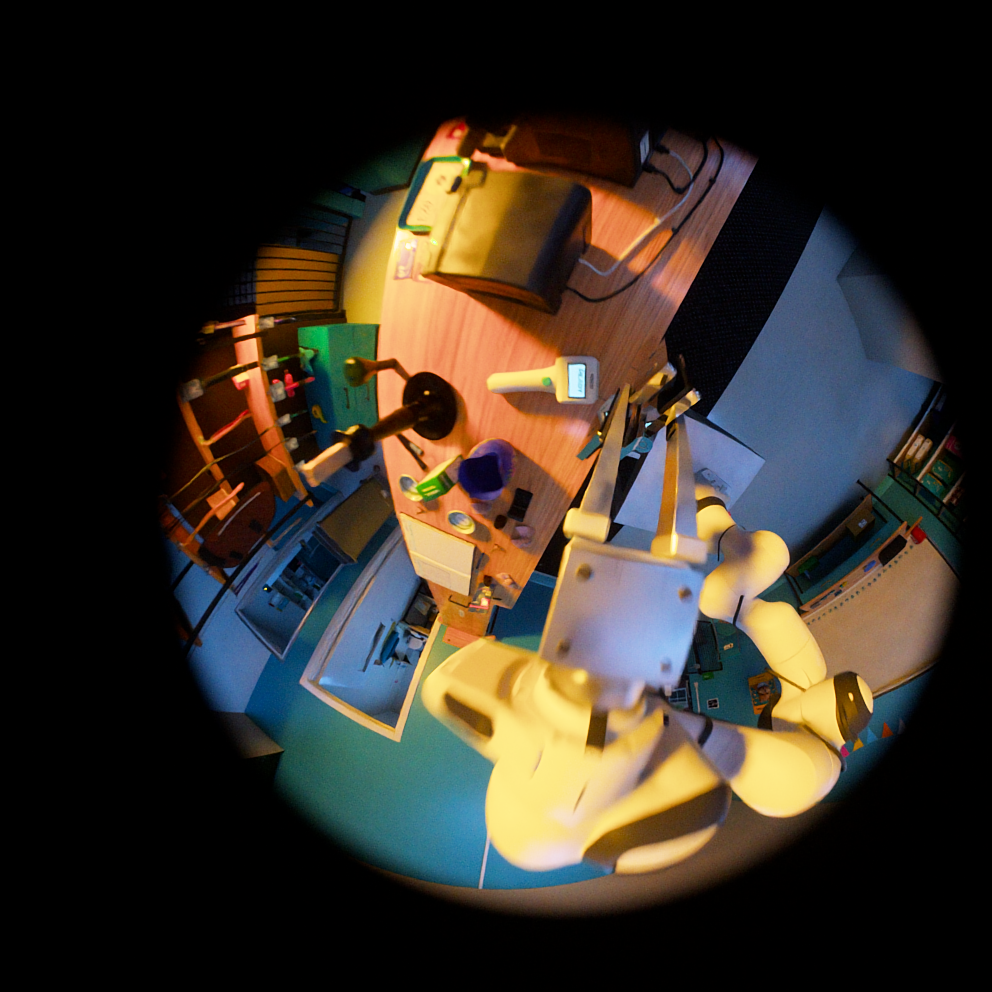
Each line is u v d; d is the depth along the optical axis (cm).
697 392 10.0
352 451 20.0
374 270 52.0
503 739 5.9
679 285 19.2
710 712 214.5
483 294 21.4
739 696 188.8
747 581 29.3
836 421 77.2
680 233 12.6
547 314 25.7
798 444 102.0
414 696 110.0
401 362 30.7
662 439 50.7
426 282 20.2
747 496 142.9
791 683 16.7
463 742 99.1
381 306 71.5
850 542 121.8
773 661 22.0
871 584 80.9
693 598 7.9
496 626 187.2
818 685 12.3
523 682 9.2
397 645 264.9
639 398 11.5
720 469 53.2
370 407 110.5
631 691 7.1
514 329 27.7
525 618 205.3
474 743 101.8
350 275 48.0
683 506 10.1
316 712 53.7
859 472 91.3
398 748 72.7
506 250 11.5
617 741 5.6
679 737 9.3
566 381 29.6
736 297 57.4
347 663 117.0
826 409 76.1
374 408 115.1
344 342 61.4
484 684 7.9
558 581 8.7
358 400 95.9
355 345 70.1
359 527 136.0
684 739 9.0
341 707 69.7
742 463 50.3
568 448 42.5
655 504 65.2
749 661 207.9
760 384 86.3
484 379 34.0
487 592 82.6
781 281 38.7
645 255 16.9
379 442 145.9
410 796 46.7
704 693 248.0
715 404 103.5
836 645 98.7
